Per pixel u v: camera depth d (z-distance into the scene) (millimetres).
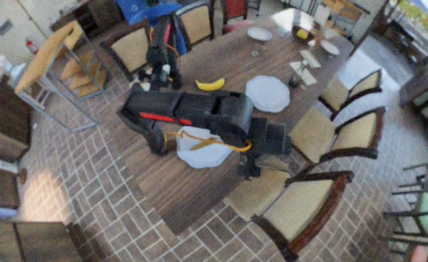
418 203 649
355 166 1325
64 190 1352
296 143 1023
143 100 298
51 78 2295
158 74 568
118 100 881
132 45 1108
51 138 1662
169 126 787
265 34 1102
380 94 1757
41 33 1897
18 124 1469
